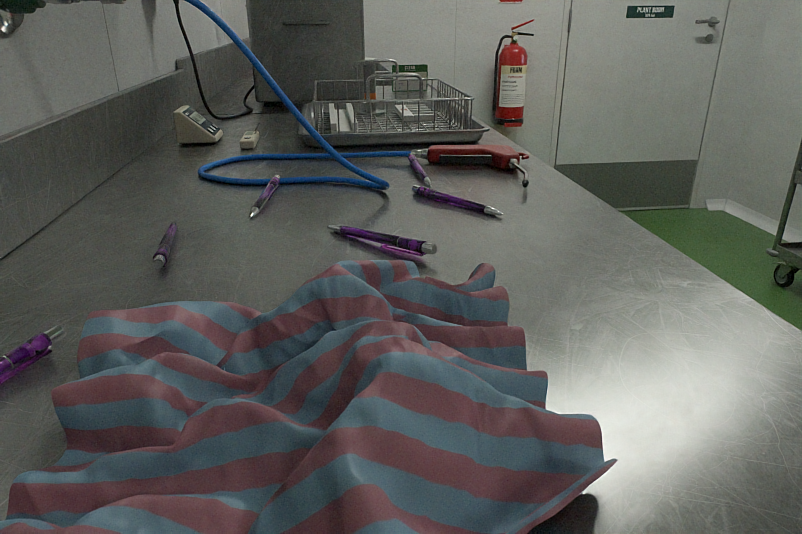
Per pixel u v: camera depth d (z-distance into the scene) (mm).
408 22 2938
